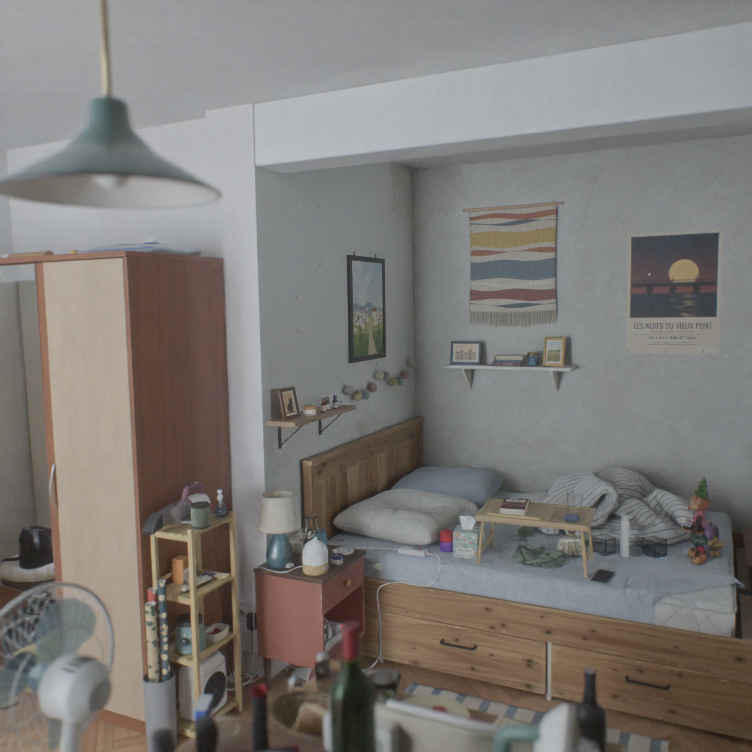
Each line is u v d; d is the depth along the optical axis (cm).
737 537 404.0
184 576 294.5
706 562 326.3
